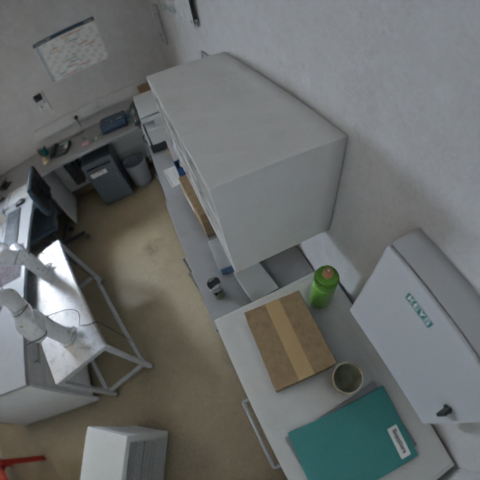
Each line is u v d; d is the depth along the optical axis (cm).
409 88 34.2
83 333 133.1
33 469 139.7
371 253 65.7
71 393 144.4
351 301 88.8
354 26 36.6
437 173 37.0
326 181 62.6
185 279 218.6
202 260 119.2
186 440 152.4
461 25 21.2
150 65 227.5
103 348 128.8
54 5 146.2
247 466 140.5
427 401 48.3
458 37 22.6
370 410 66.5
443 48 25.4
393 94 37.7
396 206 49.9
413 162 40.9
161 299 211.1
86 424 160.8
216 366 177.9
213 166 52.7
